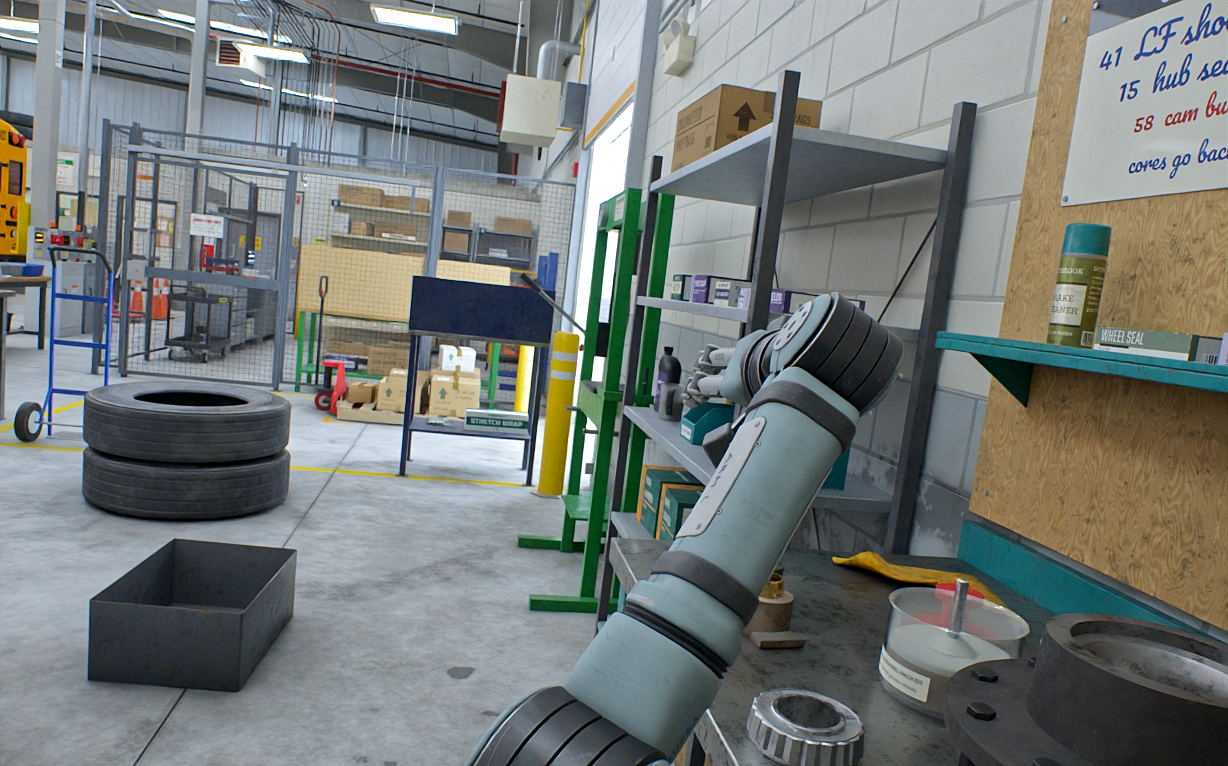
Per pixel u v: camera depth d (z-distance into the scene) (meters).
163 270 7.809
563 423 5.275
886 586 1.424
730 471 0.480
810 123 2.430
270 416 4.259
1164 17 1.256
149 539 3.707
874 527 2.051
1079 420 1.368
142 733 2.231
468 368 7.695
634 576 1.336
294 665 2.721
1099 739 0.638
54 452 4.956
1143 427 1.235
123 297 7.789
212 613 2.466
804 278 2.634
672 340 4.229
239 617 2.475
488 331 5.342
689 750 1.875
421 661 2.861
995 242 1.676
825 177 2.173
